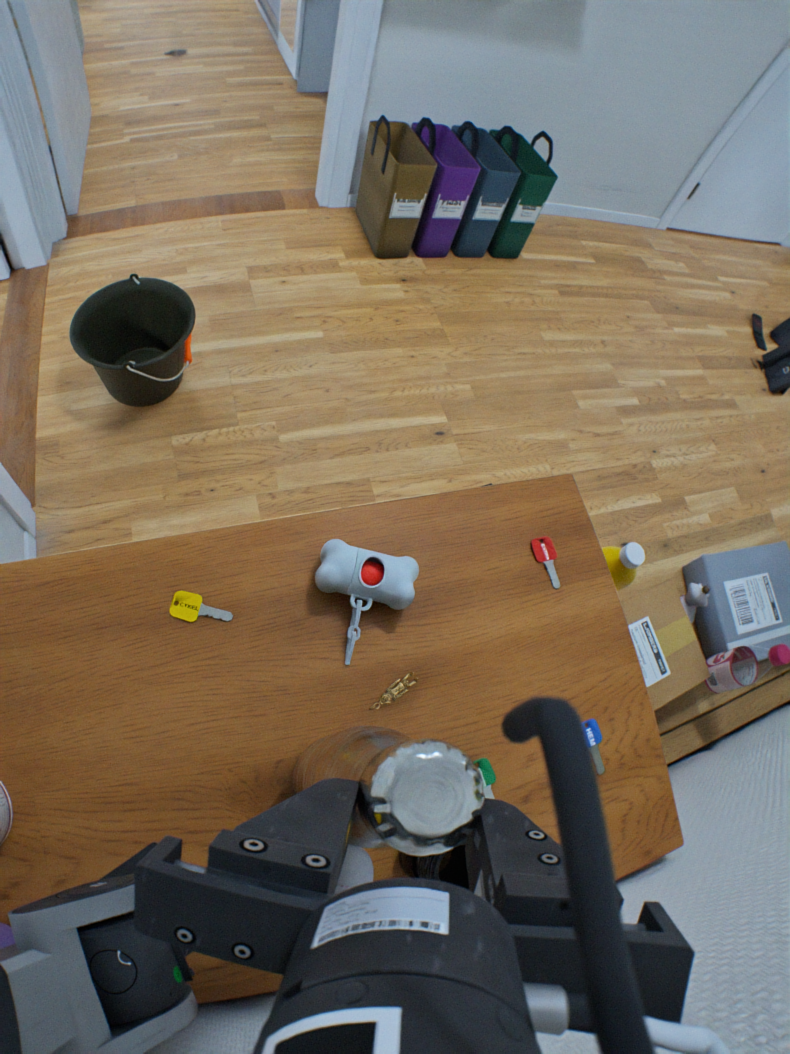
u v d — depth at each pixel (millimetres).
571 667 476
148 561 482
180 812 404
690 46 1405
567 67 1432
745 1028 209
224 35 2666
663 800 431
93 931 239
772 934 263
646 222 2142
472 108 1571
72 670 438
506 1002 80
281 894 129
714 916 300
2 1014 182
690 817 519
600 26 1319
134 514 1375
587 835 56
